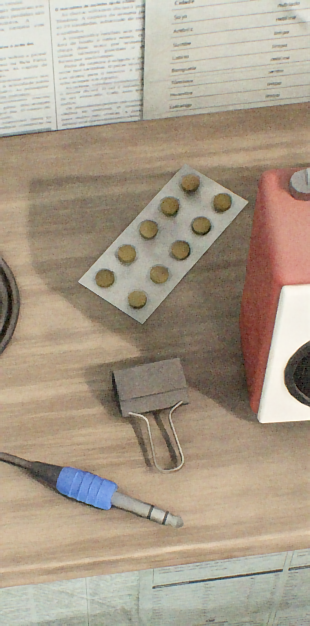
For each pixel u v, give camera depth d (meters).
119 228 0.705
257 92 0.731
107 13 0.667
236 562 1.337
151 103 0.727
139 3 0.664
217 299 0.684
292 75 0.722
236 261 0.694
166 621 1.466
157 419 0.653
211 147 0.728
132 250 0.693
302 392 0.617
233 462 0.642
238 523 0.627
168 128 0.735
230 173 0.720
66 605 1.382
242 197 0.713
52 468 0.630
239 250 0.697
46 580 0.634
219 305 0.682
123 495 0.625
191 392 0.659
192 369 0.665
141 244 0.699
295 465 0.640
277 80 0.724
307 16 0.684
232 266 0.693
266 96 0.734
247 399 0.657
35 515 0.631
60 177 0.721
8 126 0.729
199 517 0.629
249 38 0.693
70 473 0.627
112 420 0.653
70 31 0.674
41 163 0.725
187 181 0.712
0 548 0.624
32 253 0.699
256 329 0.603
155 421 0.652
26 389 0.662
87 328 0.677
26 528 0.628
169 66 0.703
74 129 0.736
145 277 0.690
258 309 0.593
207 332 0.675
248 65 0.711
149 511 0.621
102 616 1.428
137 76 0.709
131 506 0.622
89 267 0.694
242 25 0.684
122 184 0.718
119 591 1.370
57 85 0.707
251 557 1.331
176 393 0.647
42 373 0.666
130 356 0.669
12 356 0.671
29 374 0.666
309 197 0.558
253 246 0.597
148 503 0.633
